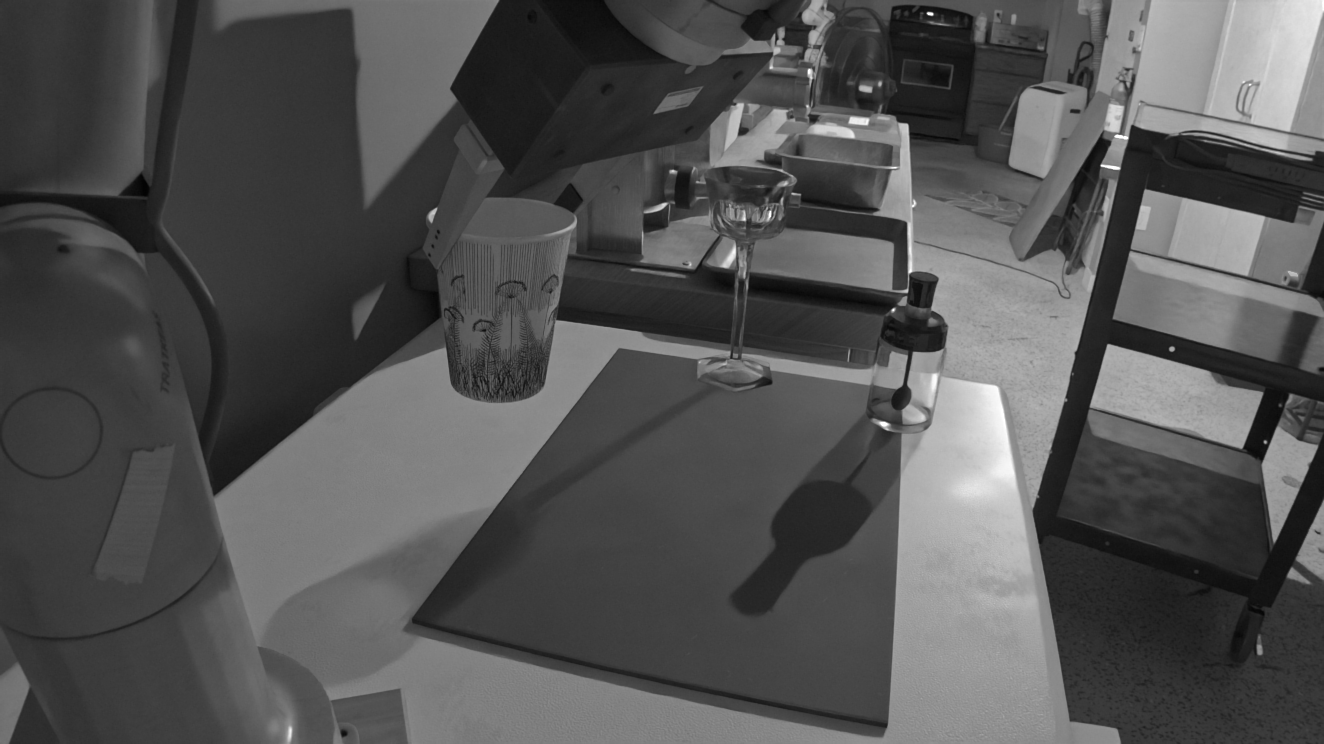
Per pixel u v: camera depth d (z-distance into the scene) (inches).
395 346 41.05
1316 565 77.61
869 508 24.64
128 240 10.97
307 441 26.69
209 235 27.16
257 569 20.91
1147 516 71.58
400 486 24.74
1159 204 139.82
